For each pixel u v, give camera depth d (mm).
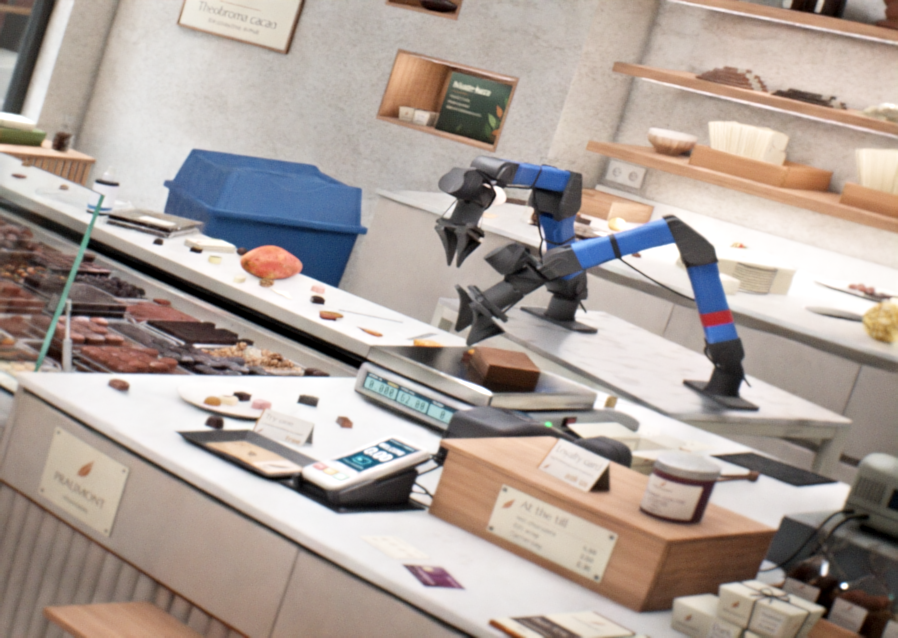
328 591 2431
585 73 6376
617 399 3445
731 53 6215
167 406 3003
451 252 4004
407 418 3218
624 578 2394
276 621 2491
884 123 5351
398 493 2669
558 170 4168
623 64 6095
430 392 3171
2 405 3072
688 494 2434
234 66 7660
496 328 3779
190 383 3123
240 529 2580
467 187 3952
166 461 2716
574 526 2470
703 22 6324
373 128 7001
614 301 5211
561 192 4211
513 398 3106
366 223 6927
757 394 3898
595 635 2229
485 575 2425
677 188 6262
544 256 3803
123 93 8178
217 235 6147
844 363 4642
